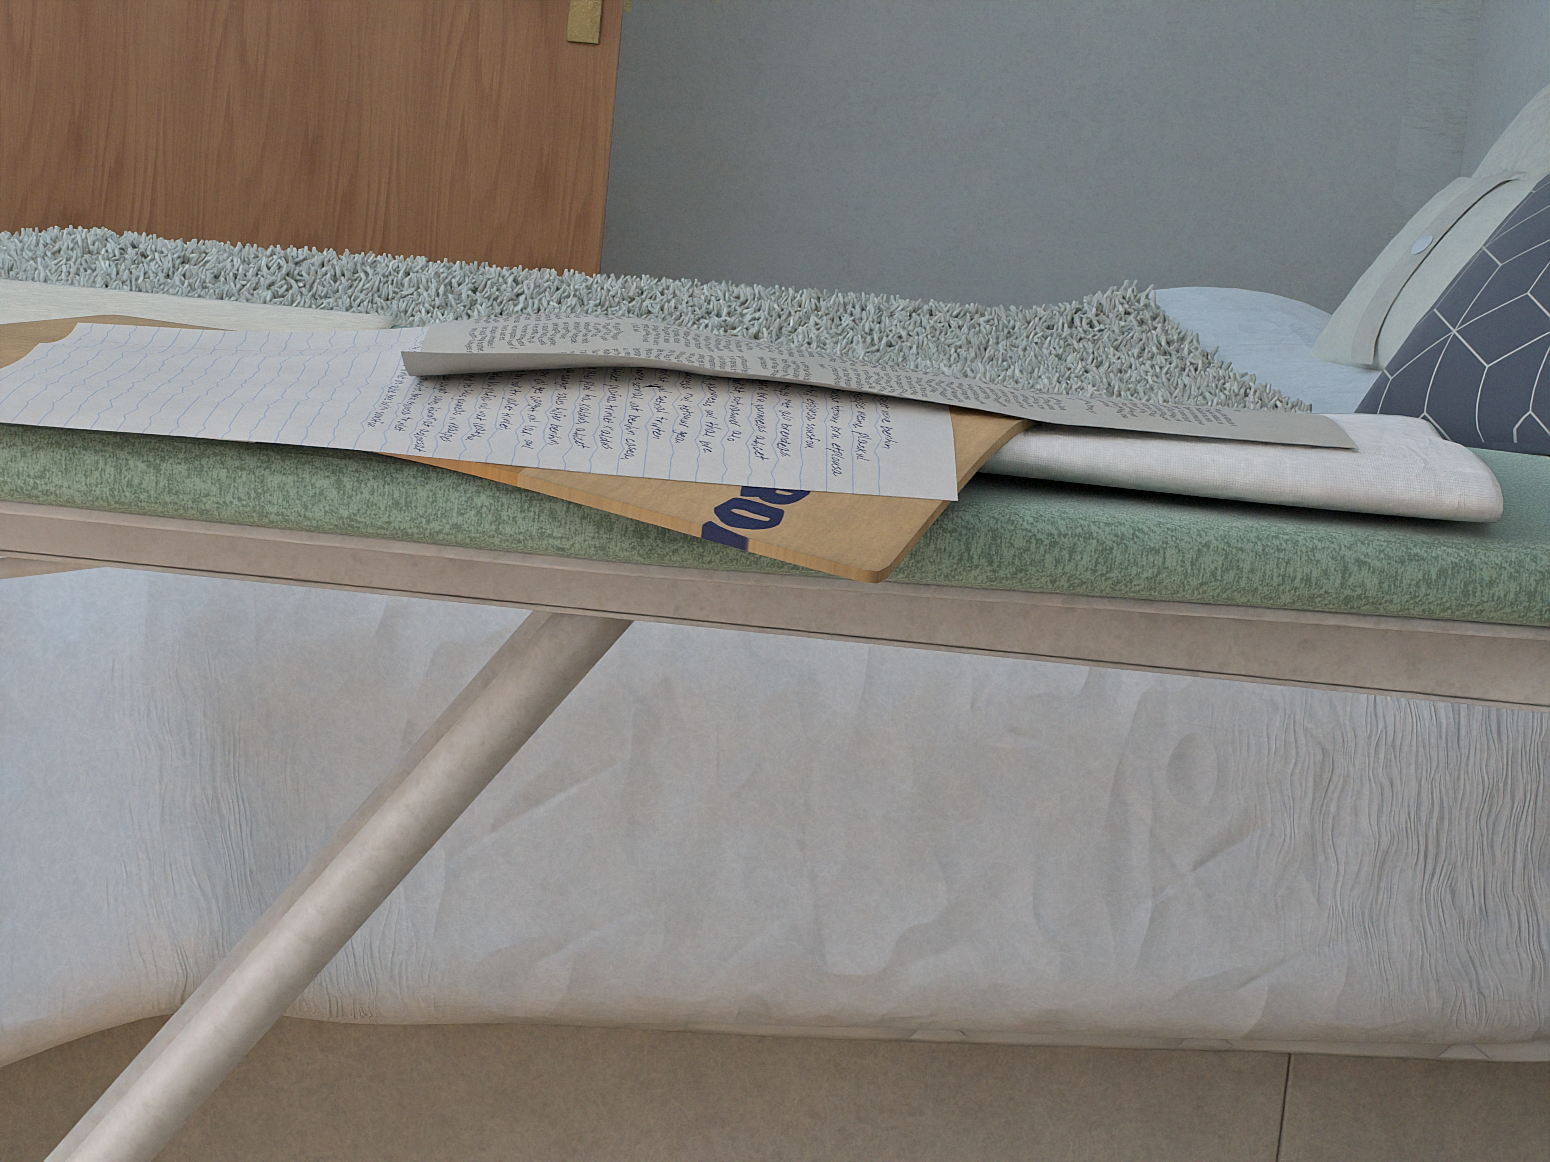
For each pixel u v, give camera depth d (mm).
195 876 2328
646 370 1146
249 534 1079
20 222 4653
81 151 4636
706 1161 2629
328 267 3813
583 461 1066
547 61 4594
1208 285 5229
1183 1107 2698
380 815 1182
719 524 1038
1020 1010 2527
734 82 5038
